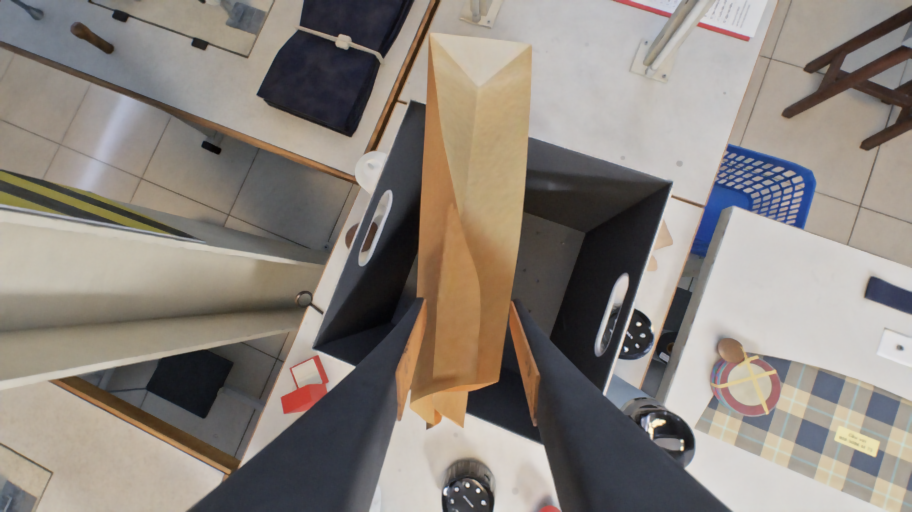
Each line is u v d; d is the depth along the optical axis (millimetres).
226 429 1494
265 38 827
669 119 725
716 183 1414
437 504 683
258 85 816
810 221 1383
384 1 762
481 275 174
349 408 78
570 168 445
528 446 680
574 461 65
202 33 844
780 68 1458
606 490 58
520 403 490
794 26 1471
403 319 129
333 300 409
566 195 545
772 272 630
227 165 1627
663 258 696
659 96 732
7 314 453
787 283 626
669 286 690
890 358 598
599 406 79
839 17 1460
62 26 881
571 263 705
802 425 598
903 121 1247
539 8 776
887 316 606
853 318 610
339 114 742
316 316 744
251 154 1623
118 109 1710
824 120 1420
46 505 750
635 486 58
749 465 600
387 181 441
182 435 766
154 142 1673
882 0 1452
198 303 752
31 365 414
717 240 654
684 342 632
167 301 676
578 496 61
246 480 59
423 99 777
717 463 604
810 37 1461
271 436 725
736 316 627
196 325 709
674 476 60
